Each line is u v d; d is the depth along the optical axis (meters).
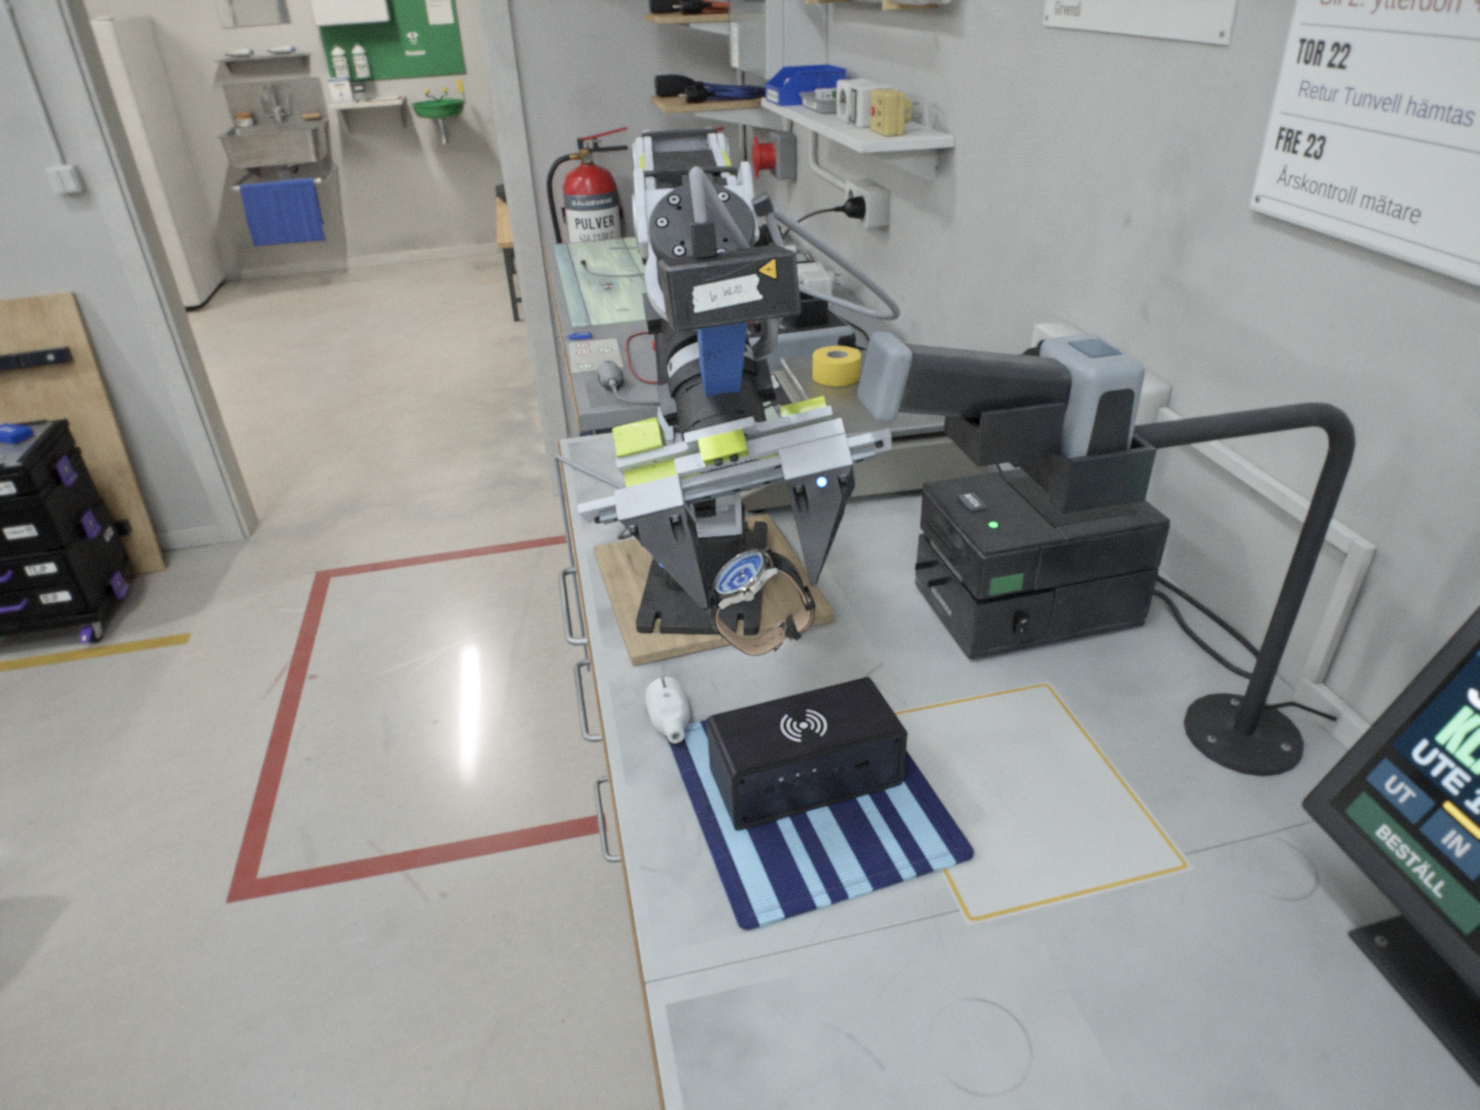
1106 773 0.786
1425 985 0.603
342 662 2.375
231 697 2.269
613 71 2.473
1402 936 0.635
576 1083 1.451
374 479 3.235
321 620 2.533
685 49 2.485
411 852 1.851
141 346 2.555
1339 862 0.698
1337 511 0.788
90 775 2.051
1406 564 0.726
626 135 2.565
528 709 2.204
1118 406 0.557
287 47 4.901
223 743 2.131
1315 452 0.802
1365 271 0.722
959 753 0.812
